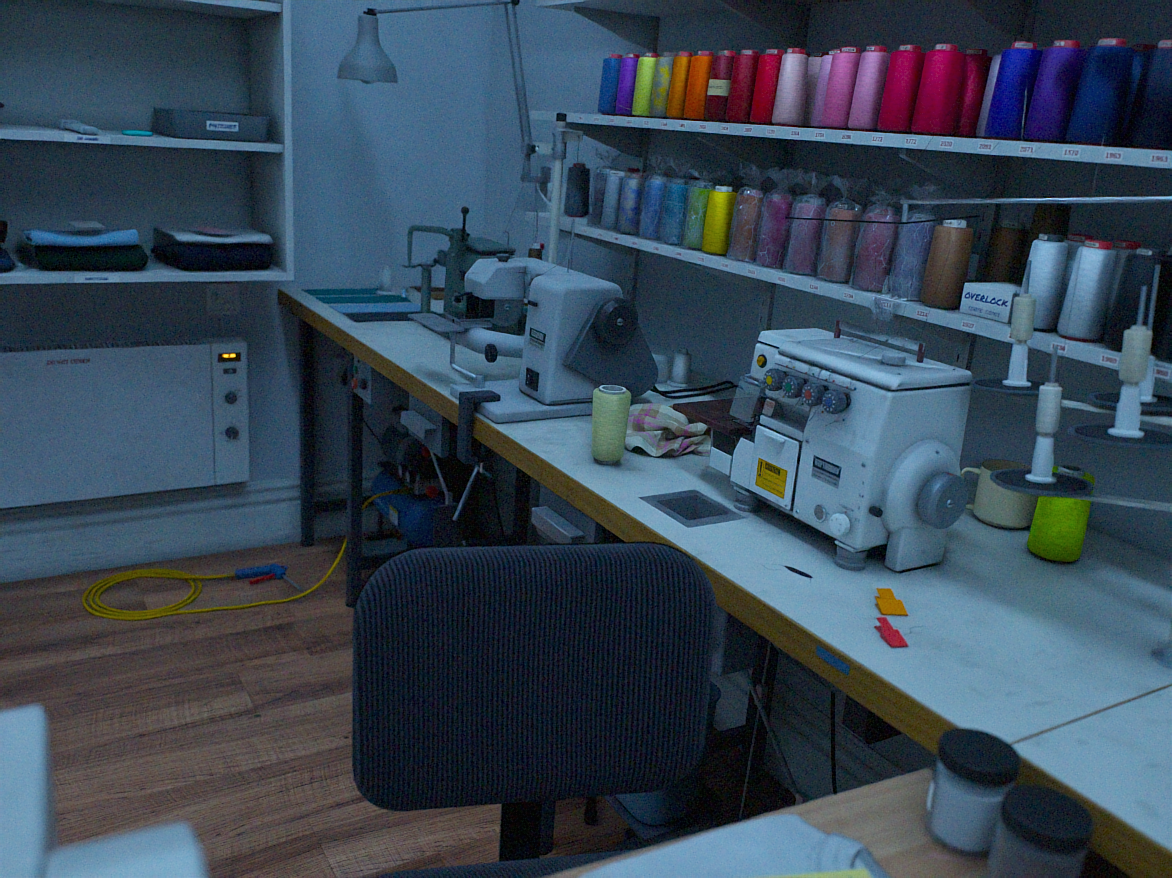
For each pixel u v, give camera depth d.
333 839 1.863
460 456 1.828
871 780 1.897
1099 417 1.466
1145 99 1.159
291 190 2.464
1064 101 1.224
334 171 2.869
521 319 2.513
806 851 0.839
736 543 1.321
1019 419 1.580
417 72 2.907
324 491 3.108
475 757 1.110
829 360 1.293
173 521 2.901
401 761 1.080
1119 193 1.412
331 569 2.780
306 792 1.984
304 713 2.240
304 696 2.304
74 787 1.949
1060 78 1.220
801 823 0.879
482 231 3.147
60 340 2.639
